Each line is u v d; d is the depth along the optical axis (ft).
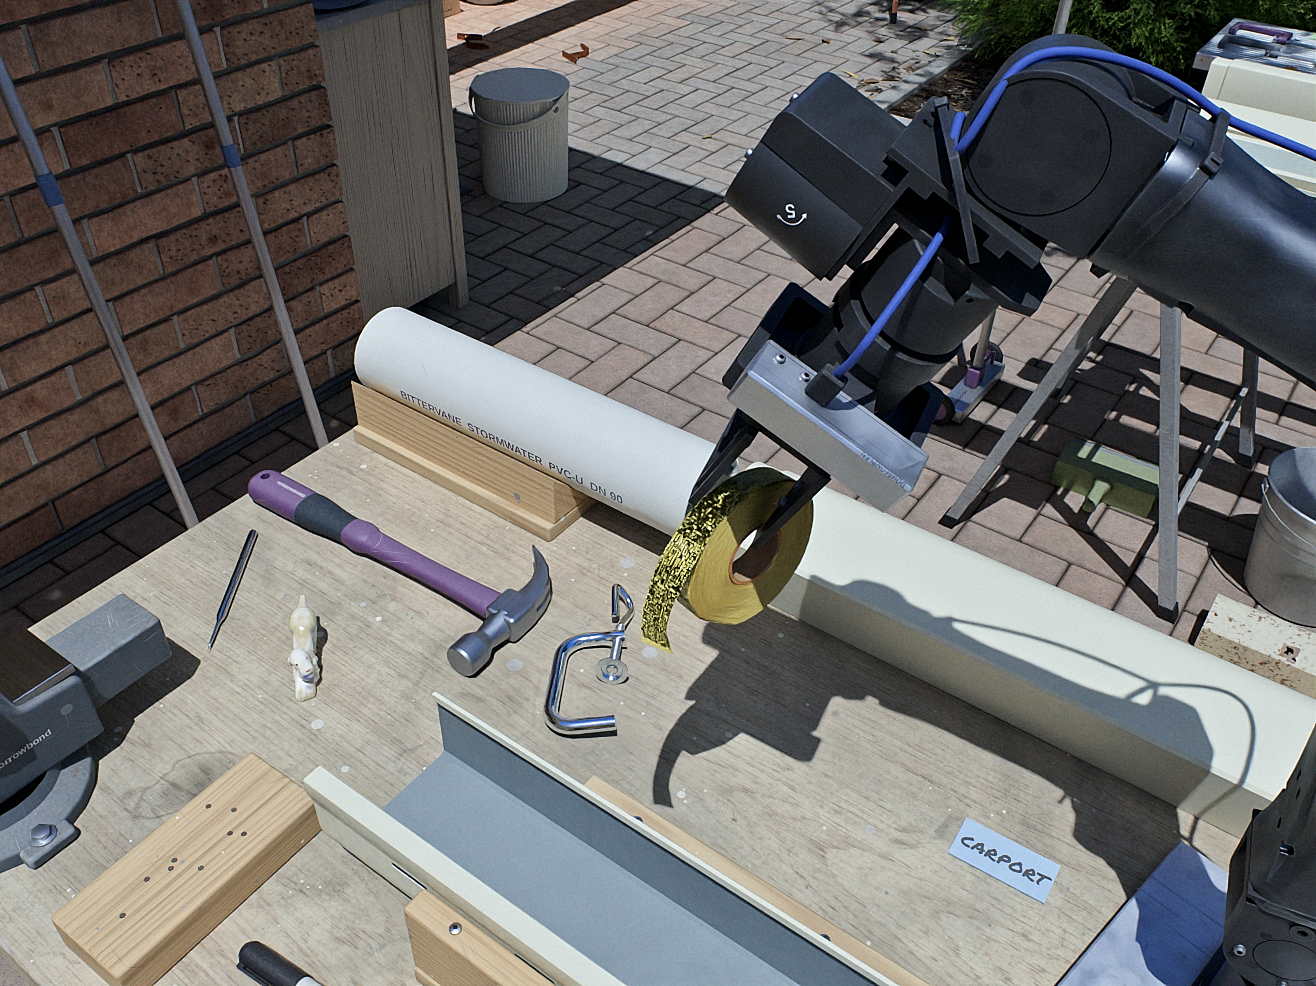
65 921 2.321
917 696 2.999
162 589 3.238
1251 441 8.535
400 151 8.901
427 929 2.166
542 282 10.618
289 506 3.423
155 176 7.071
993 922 2.497
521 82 11.654
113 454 7.607
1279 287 1.376
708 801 2.725
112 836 2.609
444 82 8.965
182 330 7.685
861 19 17.271
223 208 7.606
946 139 1.477
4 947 2.399
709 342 9.860
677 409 9.061
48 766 2.623
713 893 2.324
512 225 11.529
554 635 3.137
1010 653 2.815
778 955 2.296
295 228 8.149
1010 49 14.552
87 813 2.655
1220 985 2.220
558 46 15.916
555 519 3.409
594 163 12.793
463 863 2.512
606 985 2.001
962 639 2.855
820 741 2.875
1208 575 7.686
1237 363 9.825
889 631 2.973
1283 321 1.396
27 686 2.534
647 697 2.973
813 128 1.515
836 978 2.208
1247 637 6.914
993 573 2.980
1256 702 2.664
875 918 2.497
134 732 2.841
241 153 7.545
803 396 1.627
